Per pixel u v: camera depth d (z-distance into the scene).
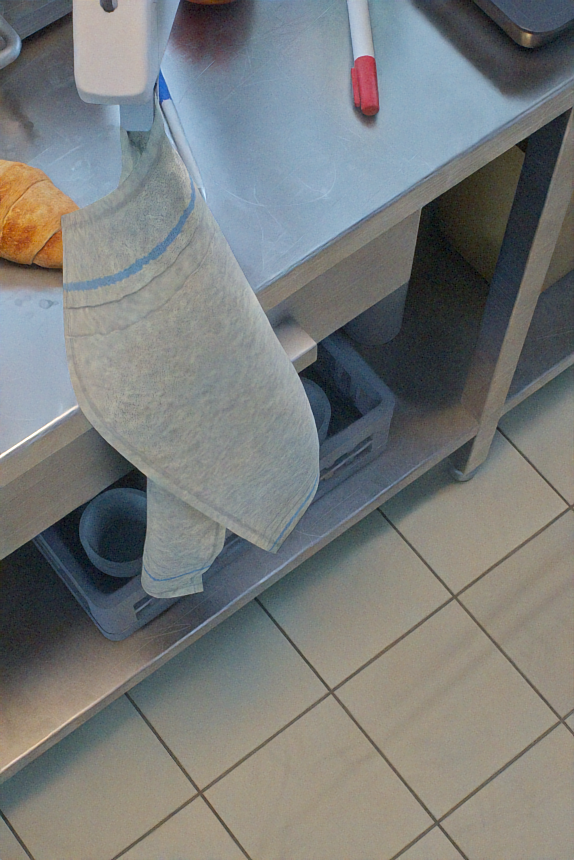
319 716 1.777
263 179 1.077
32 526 1.119
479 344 1.600
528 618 1.833
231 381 1.022
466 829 1.721
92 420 1.001
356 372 1.628
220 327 0.961
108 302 0.926
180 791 1.736
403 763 1.753
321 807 1.730
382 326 1.728
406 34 1.137
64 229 0.969
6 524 1.086
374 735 1.767
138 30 0.678
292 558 1.652
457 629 1.826
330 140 1.093
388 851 1.709
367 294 1.204
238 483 1.152
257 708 1.780
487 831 1.720
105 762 1.750
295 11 1.145
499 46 1.133
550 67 1.124
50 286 1.036
